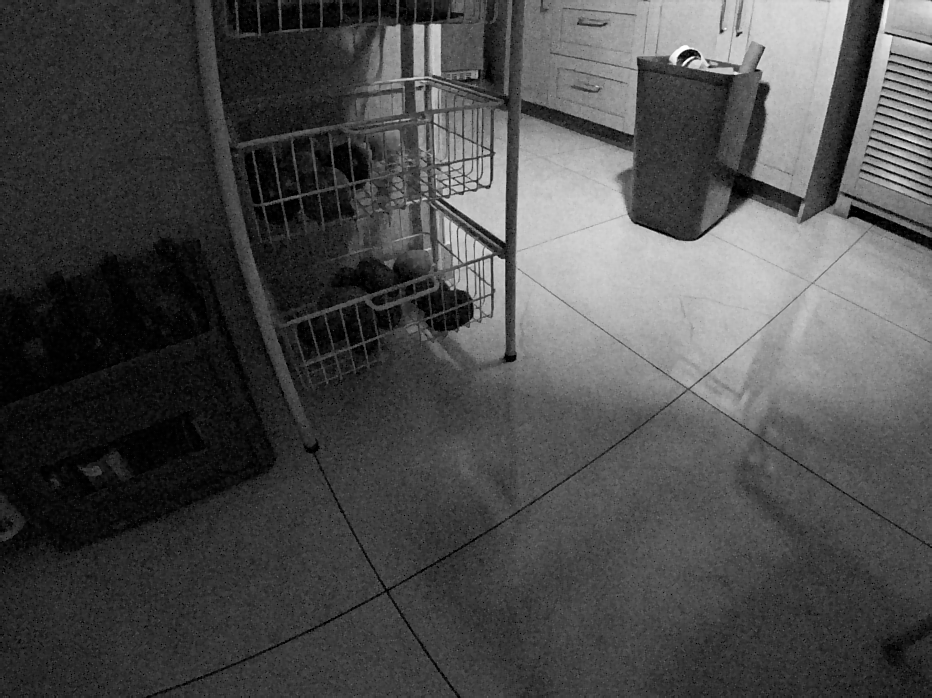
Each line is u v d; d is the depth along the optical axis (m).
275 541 0.490
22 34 0.360
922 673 0.359
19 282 0.453
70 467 0.374
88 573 0.341
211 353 0.471
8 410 0.279
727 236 1.443
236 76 0.636
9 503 0.305
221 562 0.439
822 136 1.437
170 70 0.556
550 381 0.842
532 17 2.312
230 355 0.628
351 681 0.357
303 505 0.550
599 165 1.942
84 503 0.370
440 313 0.733
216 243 0.708
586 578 0.518
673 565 0.538
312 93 0.699
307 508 0.547
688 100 1.197
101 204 0.539
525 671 0.404
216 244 0.709
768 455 0.710
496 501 0.611
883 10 1.350
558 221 1.439
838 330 1.034
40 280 0.483
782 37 1.426
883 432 0.748
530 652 0.425
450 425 0.726
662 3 1.732
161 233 0.630
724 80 1.137
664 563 0.541
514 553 0.541
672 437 0.742
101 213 0.543
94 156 0.509
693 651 0.432
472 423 0.736
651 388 0.844
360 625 0.421
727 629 0.455
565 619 0.466
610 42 1.983
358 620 0.426
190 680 0.291
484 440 0.707
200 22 0.352
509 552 0.542
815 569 0.522
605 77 2.054
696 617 0.472
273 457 0.583
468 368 0.850
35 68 0.394
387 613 0.442
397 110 0.867
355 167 0.634
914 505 0.600
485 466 0.663
